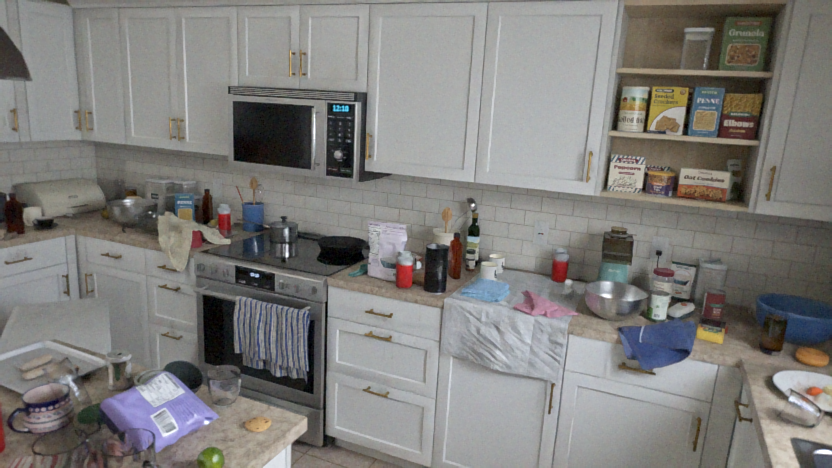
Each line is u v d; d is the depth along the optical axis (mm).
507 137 2439
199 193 3567
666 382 2057
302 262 2757
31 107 3176
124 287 3135
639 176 2346
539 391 2269
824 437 1469
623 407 2146
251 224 3305
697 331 2077
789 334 2034
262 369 2786
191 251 2862
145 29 3129
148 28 3119
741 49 2142
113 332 3243
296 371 2655
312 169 2687
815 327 1989
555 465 2292
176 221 3144
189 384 1506
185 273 2918
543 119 2365
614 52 2222
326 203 3237
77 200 3533
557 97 2326
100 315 2370
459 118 2508
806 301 2204
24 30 3086
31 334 2154
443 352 2390
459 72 2470
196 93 3070
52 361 1630
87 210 3588
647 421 2119
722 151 2398
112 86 3307
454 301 2330
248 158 2897
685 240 2521
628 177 2361
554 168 2384
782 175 2063
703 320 2207
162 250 2909
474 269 2816
